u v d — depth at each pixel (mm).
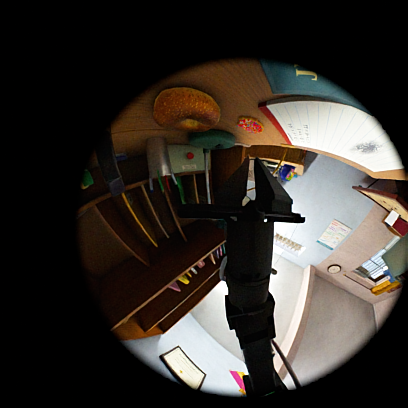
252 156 488
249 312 64
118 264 172
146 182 159
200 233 478
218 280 708
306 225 1358
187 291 435
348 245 928
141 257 214
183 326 501
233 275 83
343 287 1167
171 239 402
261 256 72
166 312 283
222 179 389
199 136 122
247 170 77
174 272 270
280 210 82
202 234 474
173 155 180
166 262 292
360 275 852
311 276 1379
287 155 375
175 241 397
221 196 71
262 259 73
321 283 1436
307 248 1528
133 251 177
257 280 73
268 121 81
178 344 247
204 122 62
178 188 266
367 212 572
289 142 131
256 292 71
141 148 105
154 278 220
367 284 688
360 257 791
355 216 729
